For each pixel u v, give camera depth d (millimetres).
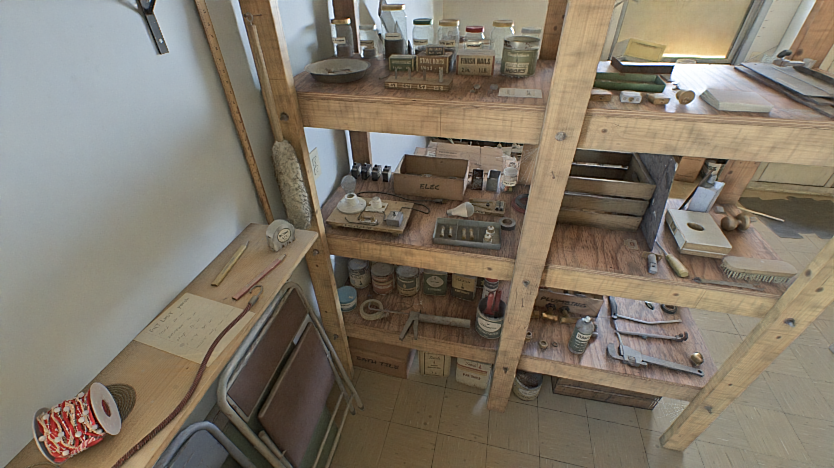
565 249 1271
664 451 1612
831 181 3190
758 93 970
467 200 1536
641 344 1555
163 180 789
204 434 901
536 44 1086
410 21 2539
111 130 670
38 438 528
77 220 633
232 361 997
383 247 1344
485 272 1302
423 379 1905
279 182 1117
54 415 553
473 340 1585
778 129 838
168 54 763
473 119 986
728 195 1460
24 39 534
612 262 1214
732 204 1478
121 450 589
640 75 1062
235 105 947
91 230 658
